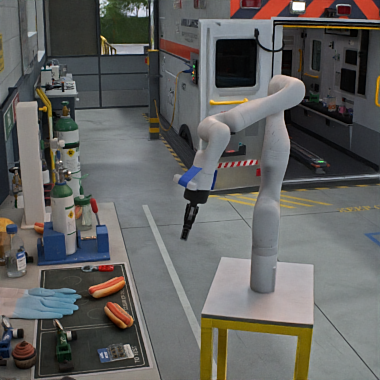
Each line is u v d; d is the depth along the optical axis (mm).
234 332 3164
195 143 7154
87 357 1422
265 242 1897
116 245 2114
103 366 1386
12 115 3169
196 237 4499
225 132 1606
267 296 1932
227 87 5367
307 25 5543
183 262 4055
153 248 4291
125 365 1391
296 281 2038
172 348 3012
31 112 2149
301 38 9326
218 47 5777
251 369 2825
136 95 10331
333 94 8377
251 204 5256
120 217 4924
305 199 5394
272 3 5340
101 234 2004
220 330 2308
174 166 6512
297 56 9407
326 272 3887
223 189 5638
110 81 10155
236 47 5399
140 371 1368
